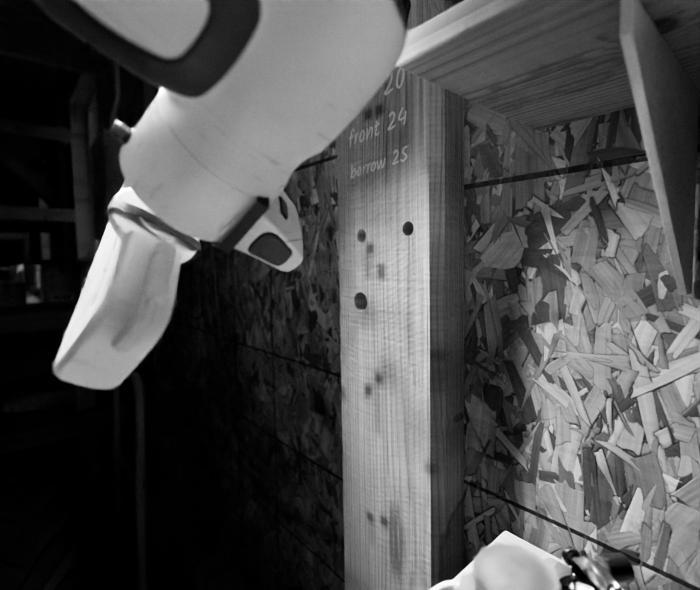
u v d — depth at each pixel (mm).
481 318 524
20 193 3266
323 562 826
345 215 624
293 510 904
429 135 497
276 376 930
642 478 399
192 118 207
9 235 5112
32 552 824
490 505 529
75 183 3112
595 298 422
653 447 391
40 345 2941
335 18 179
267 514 999
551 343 459
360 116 587
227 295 1107
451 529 537
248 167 222
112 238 283
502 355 505
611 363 414
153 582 1419
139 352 233
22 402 1990
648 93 238
